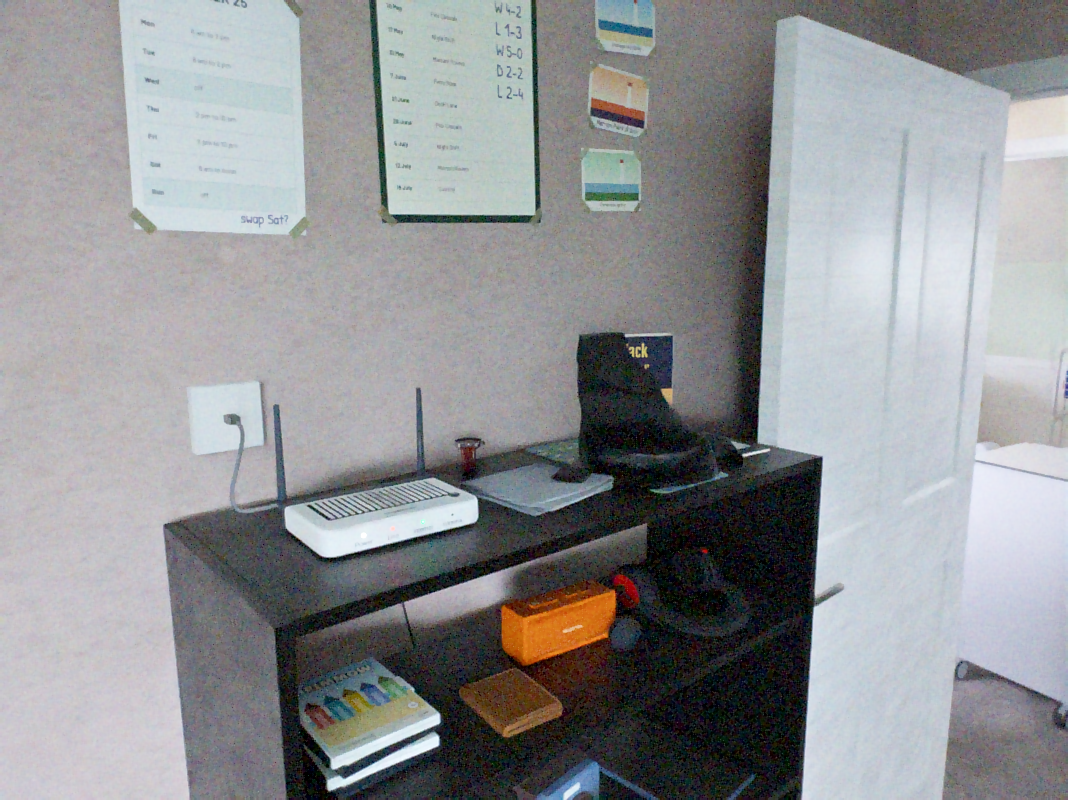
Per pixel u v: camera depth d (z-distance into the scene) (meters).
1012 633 2.799
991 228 1.867
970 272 1.834
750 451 1.240
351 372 1.109
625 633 1.159
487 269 1.236
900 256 1.562
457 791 0.855
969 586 2.920
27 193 0.837
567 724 0.975
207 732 0.903
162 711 1.003
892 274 1.564
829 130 1.320
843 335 1.450
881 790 1.883
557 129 1.289
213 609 0.822
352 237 1.083
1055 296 5.520
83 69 0.854
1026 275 5.644
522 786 1.141
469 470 1.133
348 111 1.054
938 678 2.030
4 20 0.805
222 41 0.939
